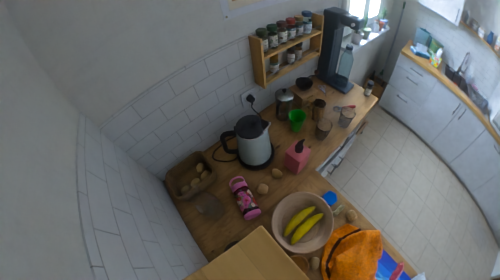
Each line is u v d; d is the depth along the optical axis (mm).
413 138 1592
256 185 771
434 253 843
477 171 766
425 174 1323
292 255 582
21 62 165
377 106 1953
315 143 833
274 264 138
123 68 438
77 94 379
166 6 397
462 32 616
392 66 1828
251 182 783
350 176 1556
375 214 1294
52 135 241
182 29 476
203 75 632
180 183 827
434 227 991
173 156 801
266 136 695
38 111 213
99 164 377
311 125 895
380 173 1492
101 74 402
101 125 485
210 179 757
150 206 526
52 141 234
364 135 1767
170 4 399
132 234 329
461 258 603
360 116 872
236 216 708
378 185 1434
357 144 1726
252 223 681
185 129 746
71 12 235
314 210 658
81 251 170
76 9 240
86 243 185
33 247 89
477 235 591
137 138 615
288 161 733
